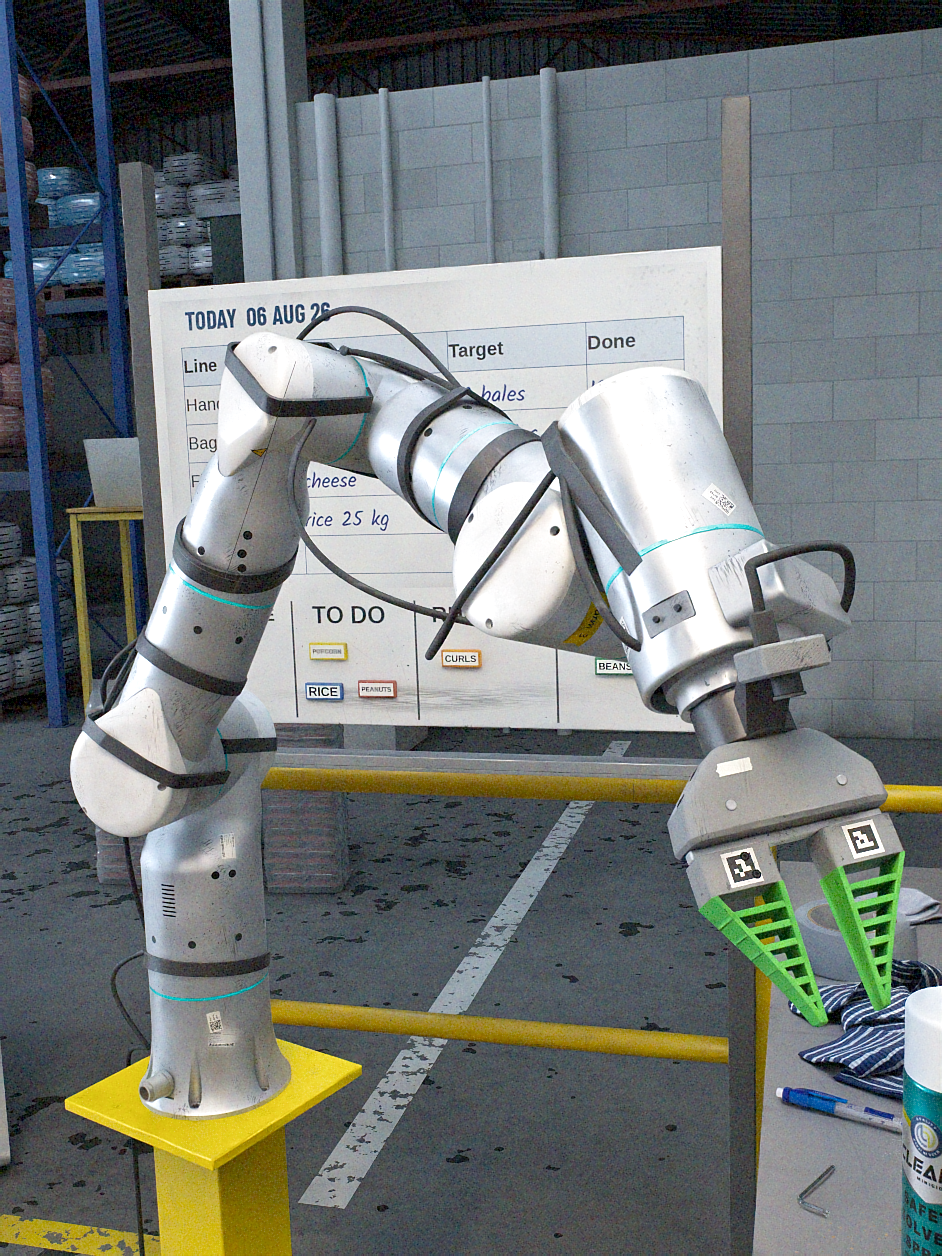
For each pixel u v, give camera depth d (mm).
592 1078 2981
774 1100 995
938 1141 714
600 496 731
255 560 1125
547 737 6666
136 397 2041
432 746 6548
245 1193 1321
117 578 17918
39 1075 3093
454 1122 2804
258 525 1111
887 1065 1013
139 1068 1384
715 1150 2654
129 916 4184
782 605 659
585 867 4523
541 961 3688
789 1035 1105
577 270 1822
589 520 729
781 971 630
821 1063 1052
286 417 1047
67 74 15500
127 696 1187
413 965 3692
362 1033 3260
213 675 1161
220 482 1105
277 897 4320
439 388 1035
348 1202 2513
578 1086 2945
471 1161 2645
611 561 723
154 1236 2422
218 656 1154
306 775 2144
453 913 4107
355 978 3612
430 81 16341
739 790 658
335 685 1999
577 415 752
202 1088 1276
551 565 756
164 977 1278
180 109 16732
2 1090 2617
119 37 14662
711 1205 2460
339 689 1998
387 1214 2468
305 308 1937
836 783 665
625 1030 2076
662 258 1789
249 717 1300
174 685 1158
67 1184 2612
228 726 1264
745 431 1799
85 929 4079
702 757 6106
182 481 2030
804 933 1239
